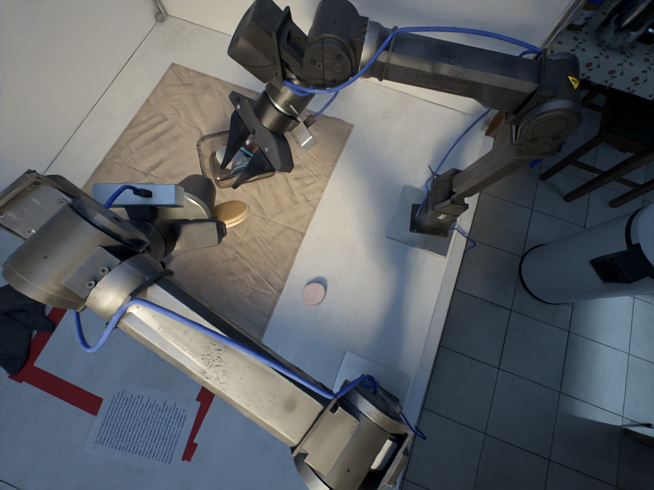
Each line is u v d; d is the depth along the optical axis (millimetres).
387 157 804
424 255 731
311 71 331
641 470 1276
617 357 1401
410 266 723
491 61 319
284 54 329
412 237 732
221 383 216
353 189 775
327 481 229
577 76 330
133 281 206
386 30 315
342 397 259
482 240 1544
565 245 1237
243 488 590
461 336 1409
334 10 304
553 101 320
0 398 623
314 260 721
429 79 326
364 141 816
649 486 1261
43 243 192
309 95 385
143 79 854
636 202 1626
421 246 727
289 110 391
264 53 333
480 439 1293
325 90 321
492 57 321
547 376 1370
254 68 347
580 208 1608
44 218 239
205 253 718
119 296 201
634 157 1247
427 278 716
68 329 663
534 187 1636
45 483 584
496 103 342
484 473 1258
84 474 590
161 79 854
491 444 1289
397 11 667
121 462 597
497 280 1488
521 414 1324
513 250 1533
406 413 637
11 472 588
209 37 902
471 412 1321
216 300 688
